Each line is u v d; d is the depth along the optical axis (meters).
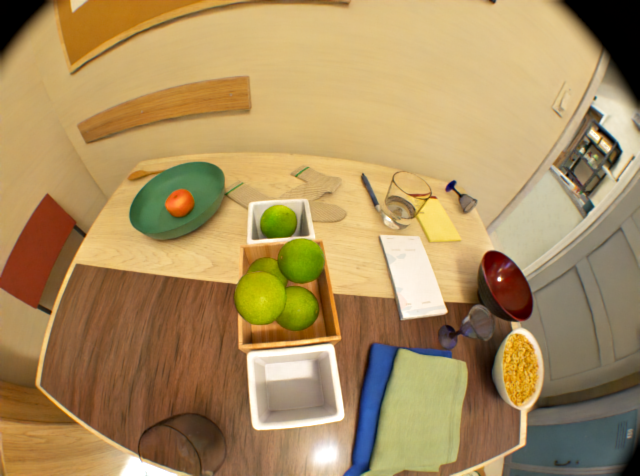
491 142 0.418
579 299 0.590
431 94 0.362
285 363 0.264
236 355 0.288
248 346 0.187
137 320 0.297
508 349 0.252
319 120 0.485
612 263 0.339
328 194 0.462
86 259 0.348
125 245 0.371
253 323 0.184
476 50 0.212
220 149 0.574
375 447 0.216
